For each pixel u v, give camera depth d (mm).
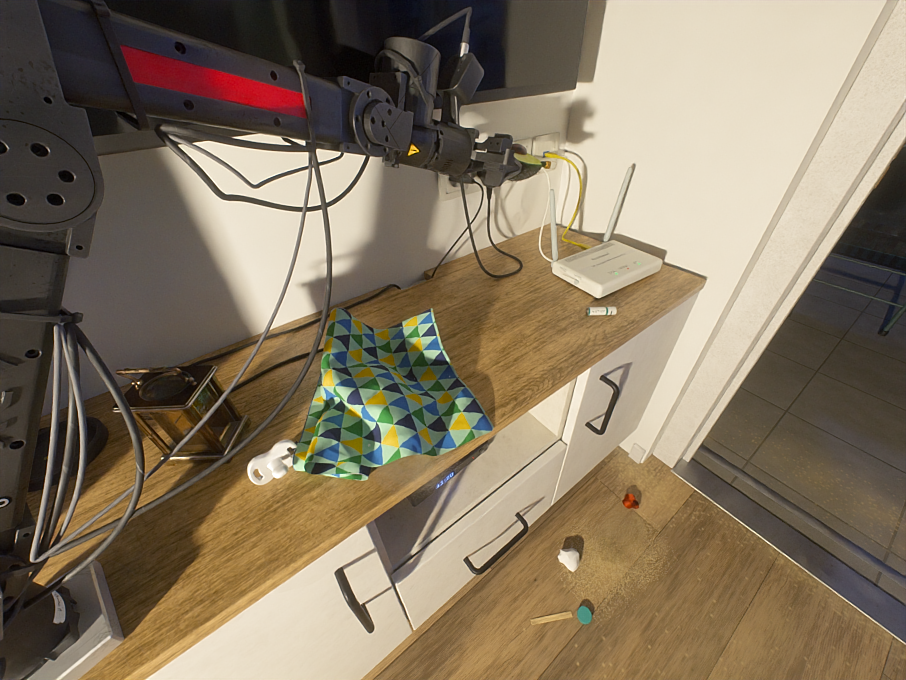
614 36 678
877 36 473
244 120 257
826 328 1509
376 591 477
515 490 620
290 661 426
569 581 833
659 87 652
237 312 582
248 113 258
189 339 558
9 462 217
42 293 204
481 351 558
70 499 393
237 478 404
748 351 773
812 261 655
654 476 1026
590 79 745
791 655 718
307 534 353
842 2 456
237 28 342
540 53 555
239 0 334
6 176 170
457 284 722
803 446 1081
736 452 1075
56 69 182
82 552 349
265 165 508
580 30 579
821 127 519
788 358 1378
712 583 819
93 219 209
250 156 492
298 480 399
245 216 523
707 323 749
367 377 456
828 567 830
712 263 696
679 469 1035
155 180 446
